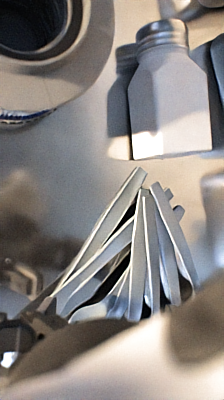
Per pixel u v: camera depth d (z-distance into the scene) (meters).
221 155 0.315
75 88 0.191
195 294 0.063
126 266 0.287
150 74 0.235
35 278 0.258
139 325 0.116
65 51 0.180
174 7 0.285
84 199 0.268
